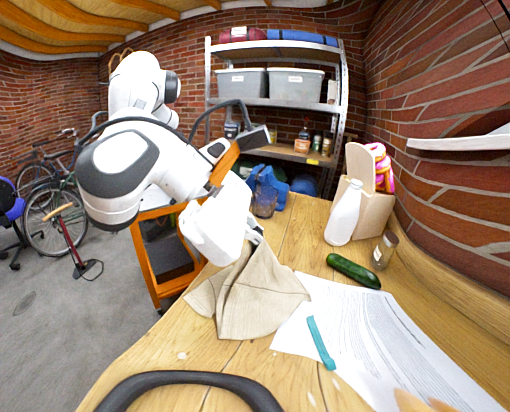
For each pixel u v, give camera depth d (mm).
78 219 1939
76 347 650
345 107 850
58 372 572
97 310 961
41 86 1751
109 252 1506
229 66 1509
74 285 1108
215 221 233
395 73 489
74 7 959
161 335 253
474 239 247
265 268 315
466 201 260
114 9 1107
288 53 1110
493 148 227
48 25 1120
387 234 326
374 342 189
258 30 1037
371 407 152
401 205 421
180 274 1079
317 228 539
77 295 1030
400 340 194
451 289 243
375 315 220
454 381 179
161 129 263
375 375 167
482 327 227
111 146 198
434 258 274
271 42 928
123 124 243
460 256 253
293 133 1444
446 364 187
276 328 248
